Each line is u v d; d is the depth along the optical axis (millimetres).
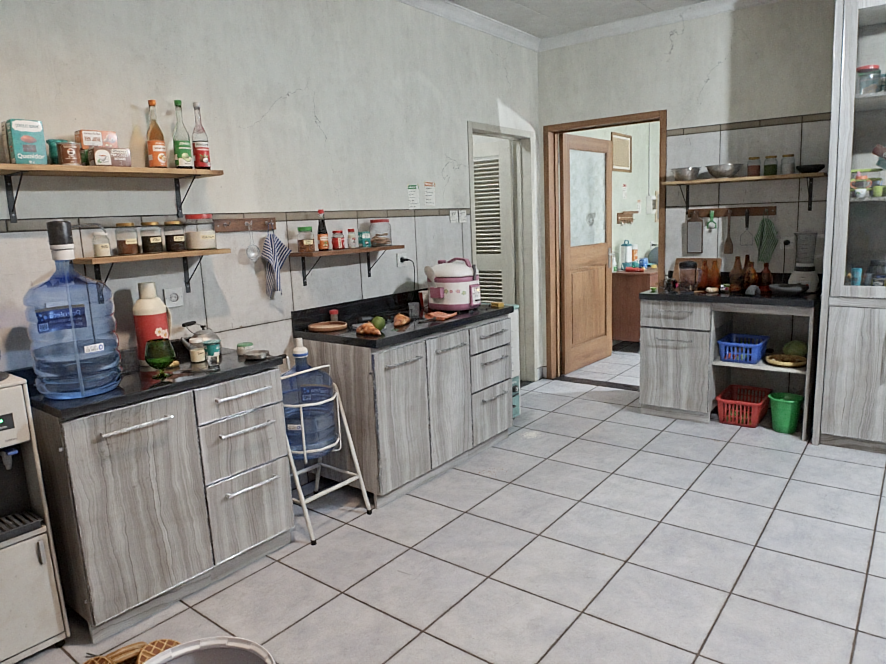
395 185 3766
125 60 2465
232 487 2456
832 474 3199
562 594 2295
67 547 2096
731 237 4281
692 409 4065
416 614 2214
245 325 3009
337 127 3371
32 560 1987
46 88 2250
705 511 2877
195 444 2315
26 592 1978
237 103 2881
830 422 3533
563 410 4479
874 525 2663
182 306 2745
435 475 3401
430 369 3235
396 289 3843
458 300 3578
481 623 2149
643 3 4077
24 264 2241
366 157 3559
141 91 2527
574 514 2912
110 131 2351
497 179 5167
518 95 4770
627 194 6584
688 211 4416
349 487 3320
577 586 2341
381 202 3682
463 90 4223
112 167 2262
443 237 4171
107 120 2431
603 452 3657
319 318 3348
